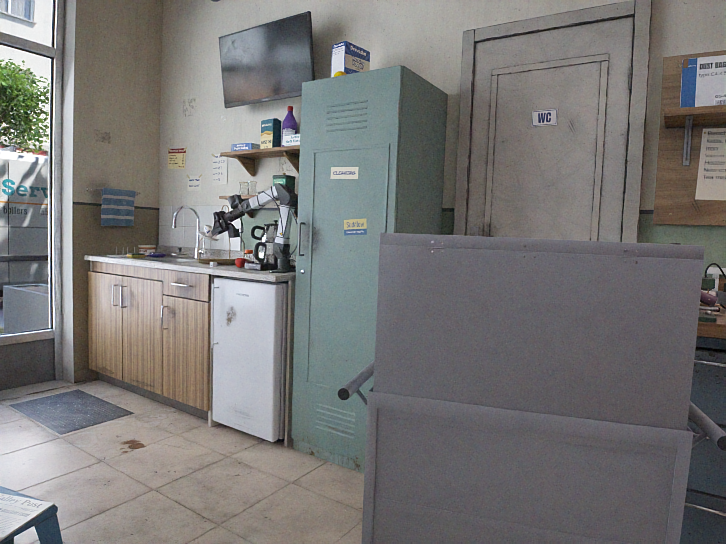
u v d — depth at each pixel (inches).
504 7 87.84
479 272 38.00
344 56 93.43
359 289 85.17
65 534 65.24
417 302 39.59
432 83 96.33
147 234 144.47
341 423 88.38
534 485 37.69
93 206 130.21
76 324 128.68
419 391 39.98
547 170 83.92
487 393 38.38
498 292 37.67
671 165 73.96
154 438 97.99
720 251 71.69
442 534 40.11
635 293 34.83
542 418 37.08
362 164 83.78
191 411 111.63
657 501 35.13
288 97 110.53
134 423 104.97
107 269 125.22
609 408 35.79
